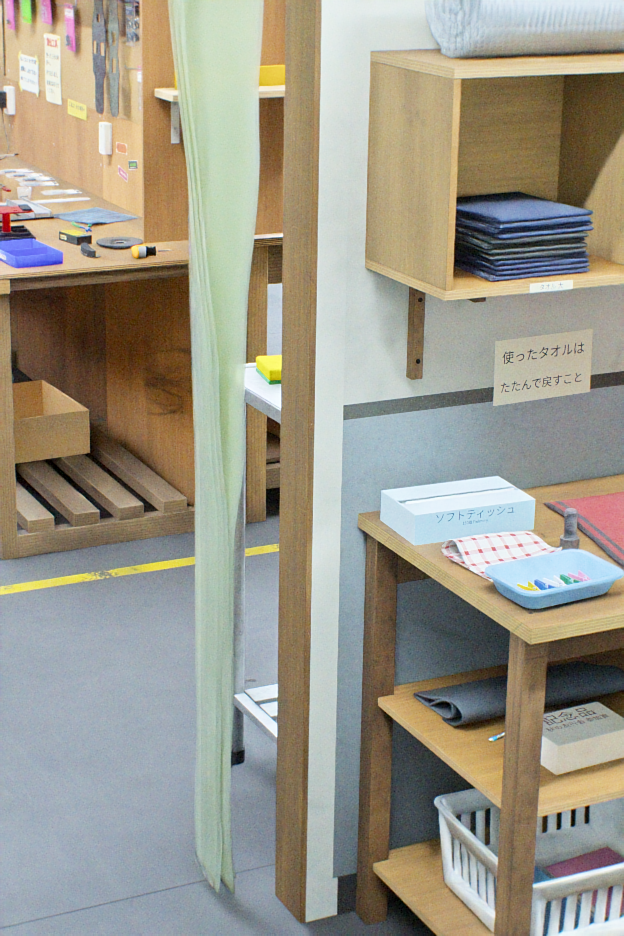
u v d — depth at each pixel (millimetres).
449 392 3031
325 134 2799
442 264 2671
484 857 2944
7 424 4733
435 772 3247
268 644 4347
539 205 2821
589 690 3041
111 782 3691
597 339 3131
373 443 2995
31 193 5672
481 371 3047
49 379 6311
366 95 2810
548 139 2964
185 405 5207
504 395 3075
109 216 5327
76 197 5619
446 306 2981
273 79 4677
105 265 4701
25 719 3952
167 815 3568
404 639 3135
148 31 4540
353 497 3008
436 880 3126
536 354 3079
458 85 2585
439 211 2660
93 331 5838
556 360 3101
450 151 2612
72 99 5747
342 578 3044
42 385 5636
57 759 3781
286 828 3212
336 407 2945
